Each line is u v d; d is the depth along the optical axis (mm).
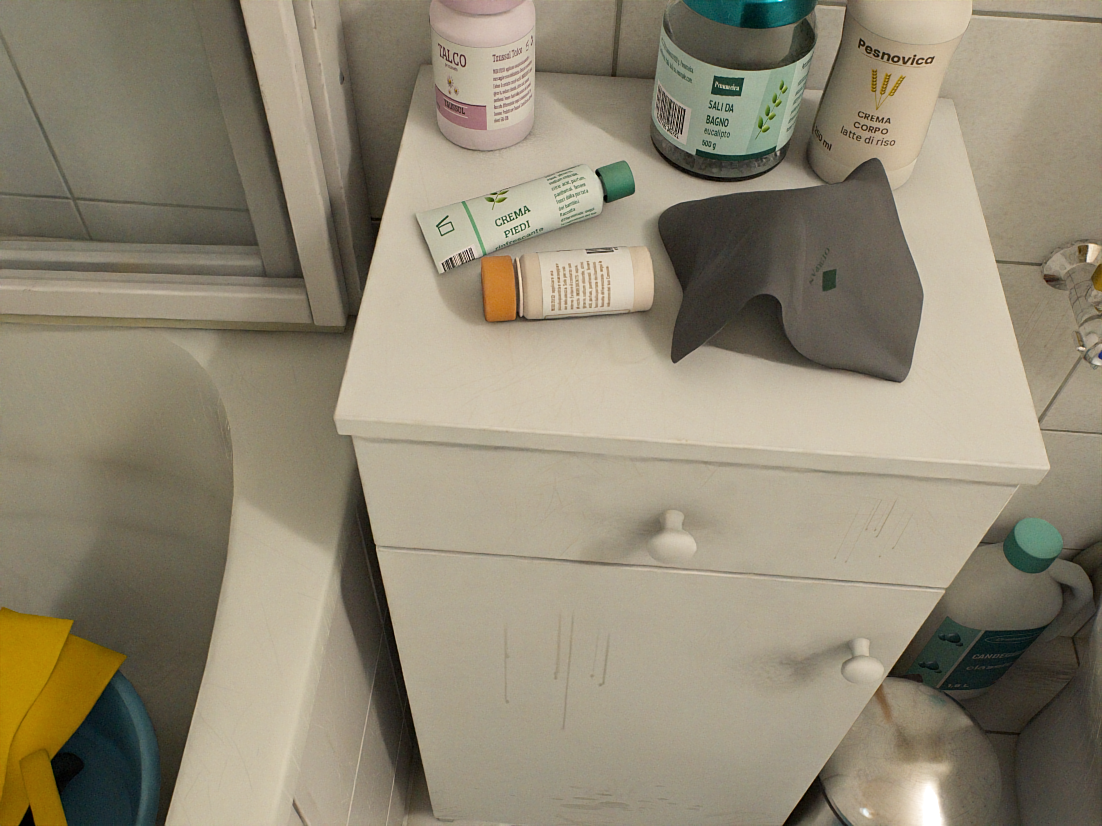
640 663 723
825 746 823
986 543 1114
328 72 642
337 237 737
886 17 533
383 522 595
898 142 586
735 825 1002
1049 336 854
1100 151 707
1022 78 667
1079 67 658
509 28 572
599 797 963
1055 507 1050
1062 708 1065
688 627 674
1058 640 1268
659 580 626
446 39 578
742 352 541
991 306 566
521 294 526
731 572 618
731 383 528
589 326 549
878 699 955
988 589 1036
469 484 557
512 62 587
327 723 708
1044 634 1157
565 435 508
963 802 899
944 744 922
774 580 617
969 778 910
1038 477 508
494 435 511
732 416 515
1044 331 849
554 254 532
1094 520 1063
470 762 910
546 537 595
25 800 876
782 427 512
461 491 563
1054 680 1237
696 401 521
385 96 712
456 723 838
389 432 515
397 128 732
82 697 906
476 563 625
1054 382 898
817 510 554
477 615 681
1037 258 787
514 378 526
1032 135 701
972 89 676
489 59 580
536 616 676
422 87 670
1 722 889
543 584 641
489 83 592
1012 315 837
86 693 908
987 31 643
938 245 594
